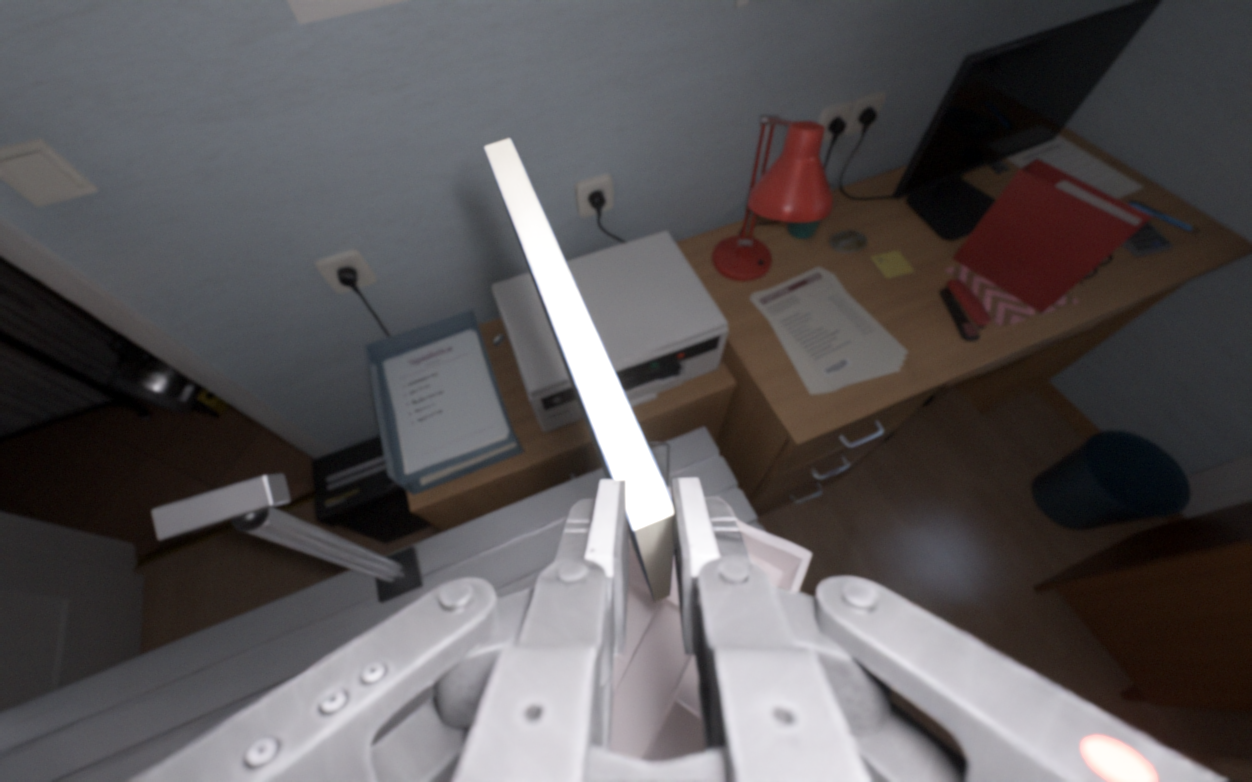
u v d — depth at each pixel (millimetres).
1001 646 1391
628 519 118
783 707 52
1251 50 1079
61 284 794
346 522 1376
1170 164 1265
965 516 1583
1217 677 1062
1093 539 1529
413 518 1532
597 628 71
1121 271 1137
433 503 988
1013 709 55
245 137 741
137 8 592
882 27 1019
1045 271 1029
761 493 1277
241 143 745
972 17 1088
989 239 1084
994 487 1628
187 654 658
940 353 1043
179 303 909
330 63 708
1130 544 1395
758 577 81
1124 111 1312
